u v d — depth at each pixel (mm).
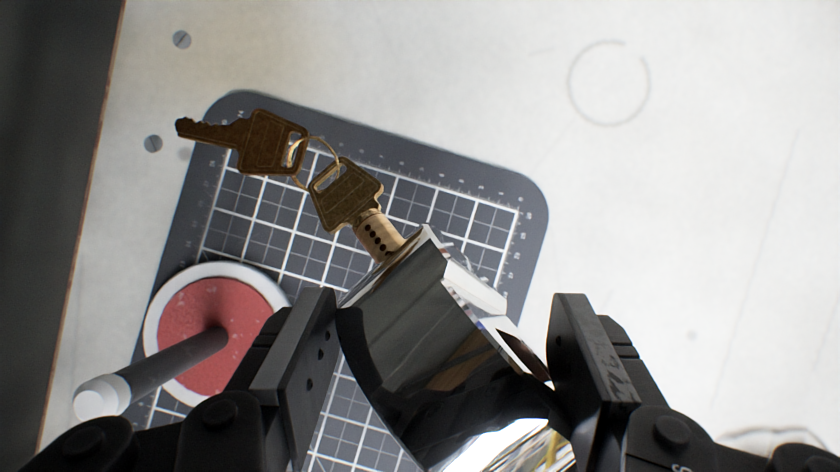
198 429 69
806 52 272
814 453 64
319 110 268
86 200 266
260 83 267
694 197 272
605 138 271
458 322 91
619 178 271
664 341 274
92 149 305
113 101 265
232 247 266
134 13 265
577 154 271
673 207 272
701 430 68
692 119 272
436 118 269
